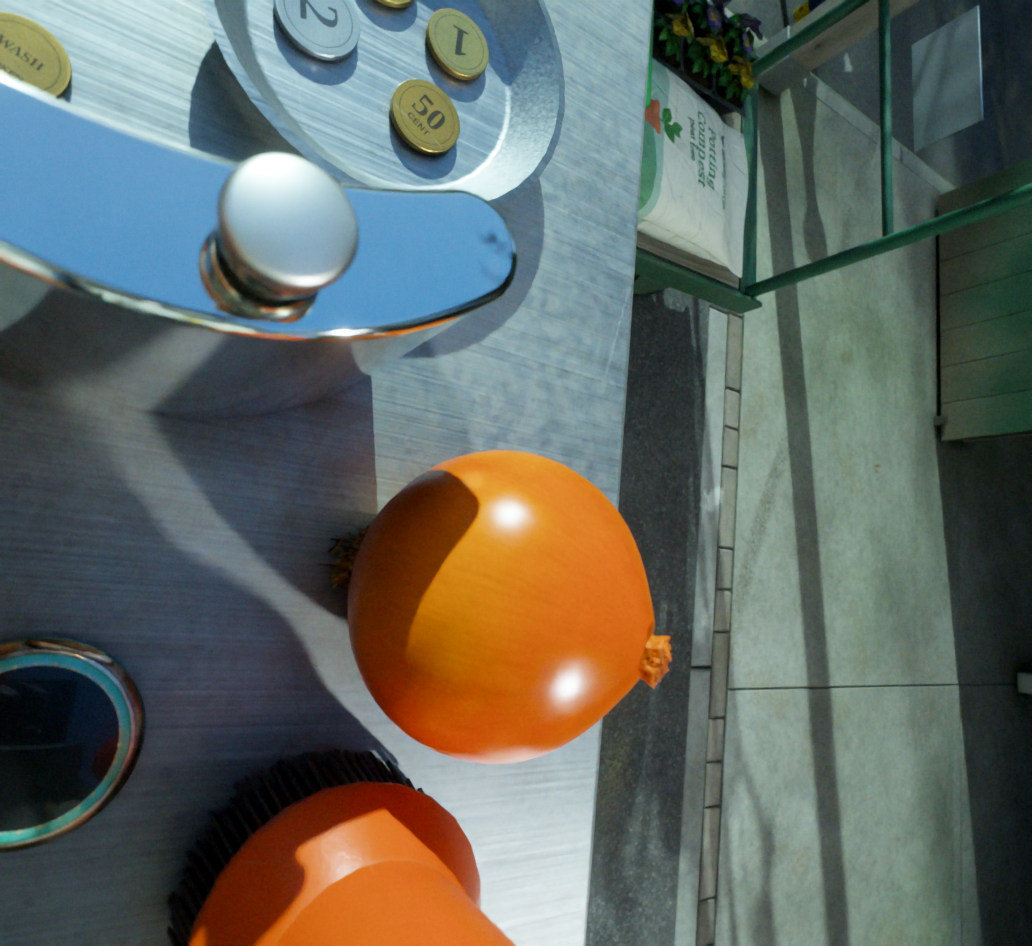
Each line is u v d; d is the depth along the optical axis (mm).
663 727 1426
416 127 207
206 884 146
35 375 152
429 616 136
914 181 2231
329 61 196
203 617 169
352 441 194
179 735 164
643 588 157
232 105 183
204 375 126
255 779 173
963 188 2213
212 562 171
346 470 193
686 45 1186
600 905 1301
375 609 144
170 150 95
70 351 121
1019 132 2782
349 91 199
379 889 128
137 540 163
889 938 1807
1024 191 915
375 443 198
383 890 127
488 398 221
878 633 1893
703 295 1272
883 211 1088
